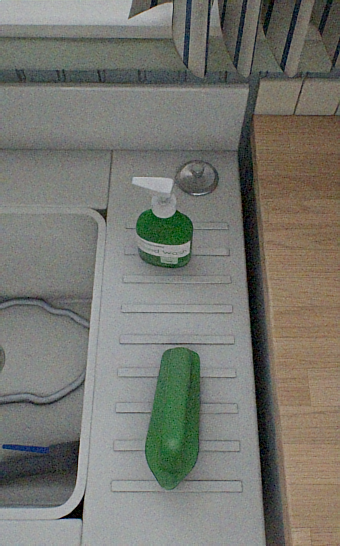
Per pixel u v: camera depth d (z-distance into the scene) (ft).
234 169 2.589
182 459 1.823
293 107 2.385
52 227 2.568
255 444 1.962
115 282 2.283
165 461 1.727
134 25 1.881
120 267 2.318
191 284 2.281
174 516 1.842
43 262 2.885
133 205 2.479
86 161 2.605
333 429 1.755
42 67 2.226
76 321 3.218
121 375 2.075
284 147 2.346
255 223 2.561
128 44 2.118
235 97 2.309
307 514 1.631
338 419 1.771
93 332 2.174
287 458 1.710
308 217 2.166
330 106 2.379
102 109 2.378
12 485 2.791
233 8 1.612
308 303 1.978
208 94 2.293
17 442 2.897
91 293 3.237
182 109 2.376
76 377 3.076
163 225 2.034
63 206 2.478
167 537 1.810
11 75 2.249
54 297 3.291
